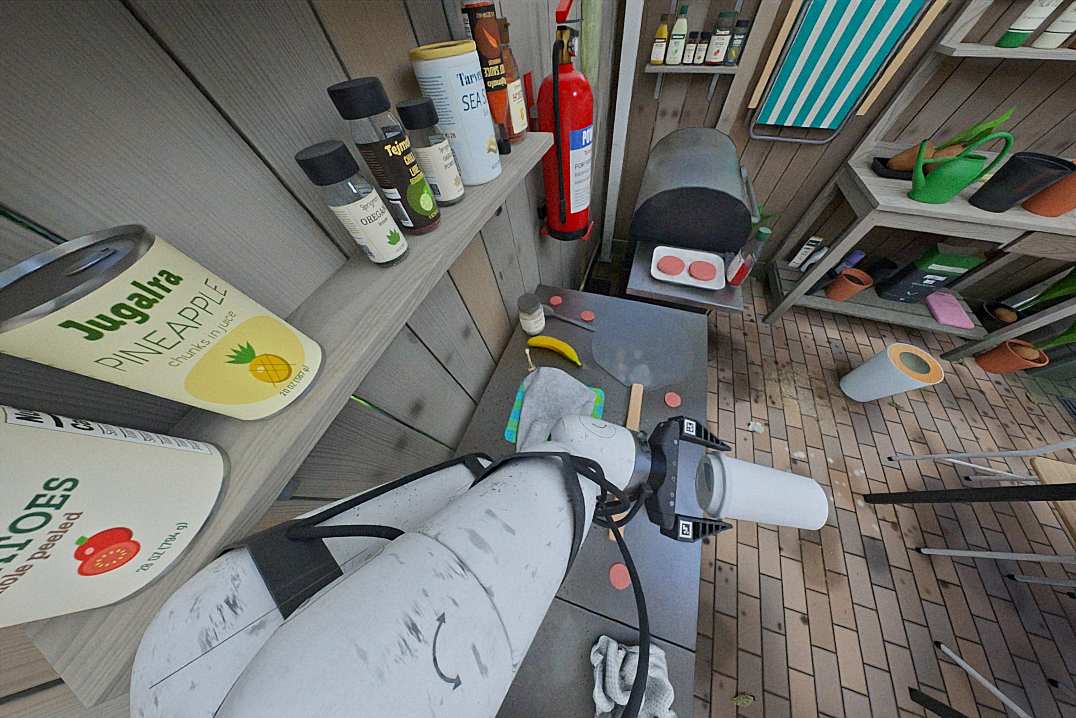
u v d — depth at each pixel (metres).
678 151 0.968
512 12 0.449
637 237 0.988
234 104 0.181
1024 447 1.229
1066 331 1.202
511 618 0.088
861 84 1.029
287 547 0.127
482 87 0.296
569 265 1.389
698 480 0.366
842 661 0.899
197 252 0.182
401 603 0.072
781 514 0.287
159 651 0.093
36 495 0.096
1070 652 0.849
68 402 0.145
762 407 1.454
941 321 1.414
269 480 0.166
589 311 0.775
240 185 0.195
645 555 0.459
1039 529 1.048
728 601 1.023
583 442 0.236
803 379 1.528
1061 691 0.803
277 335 0.175
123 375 0.121
